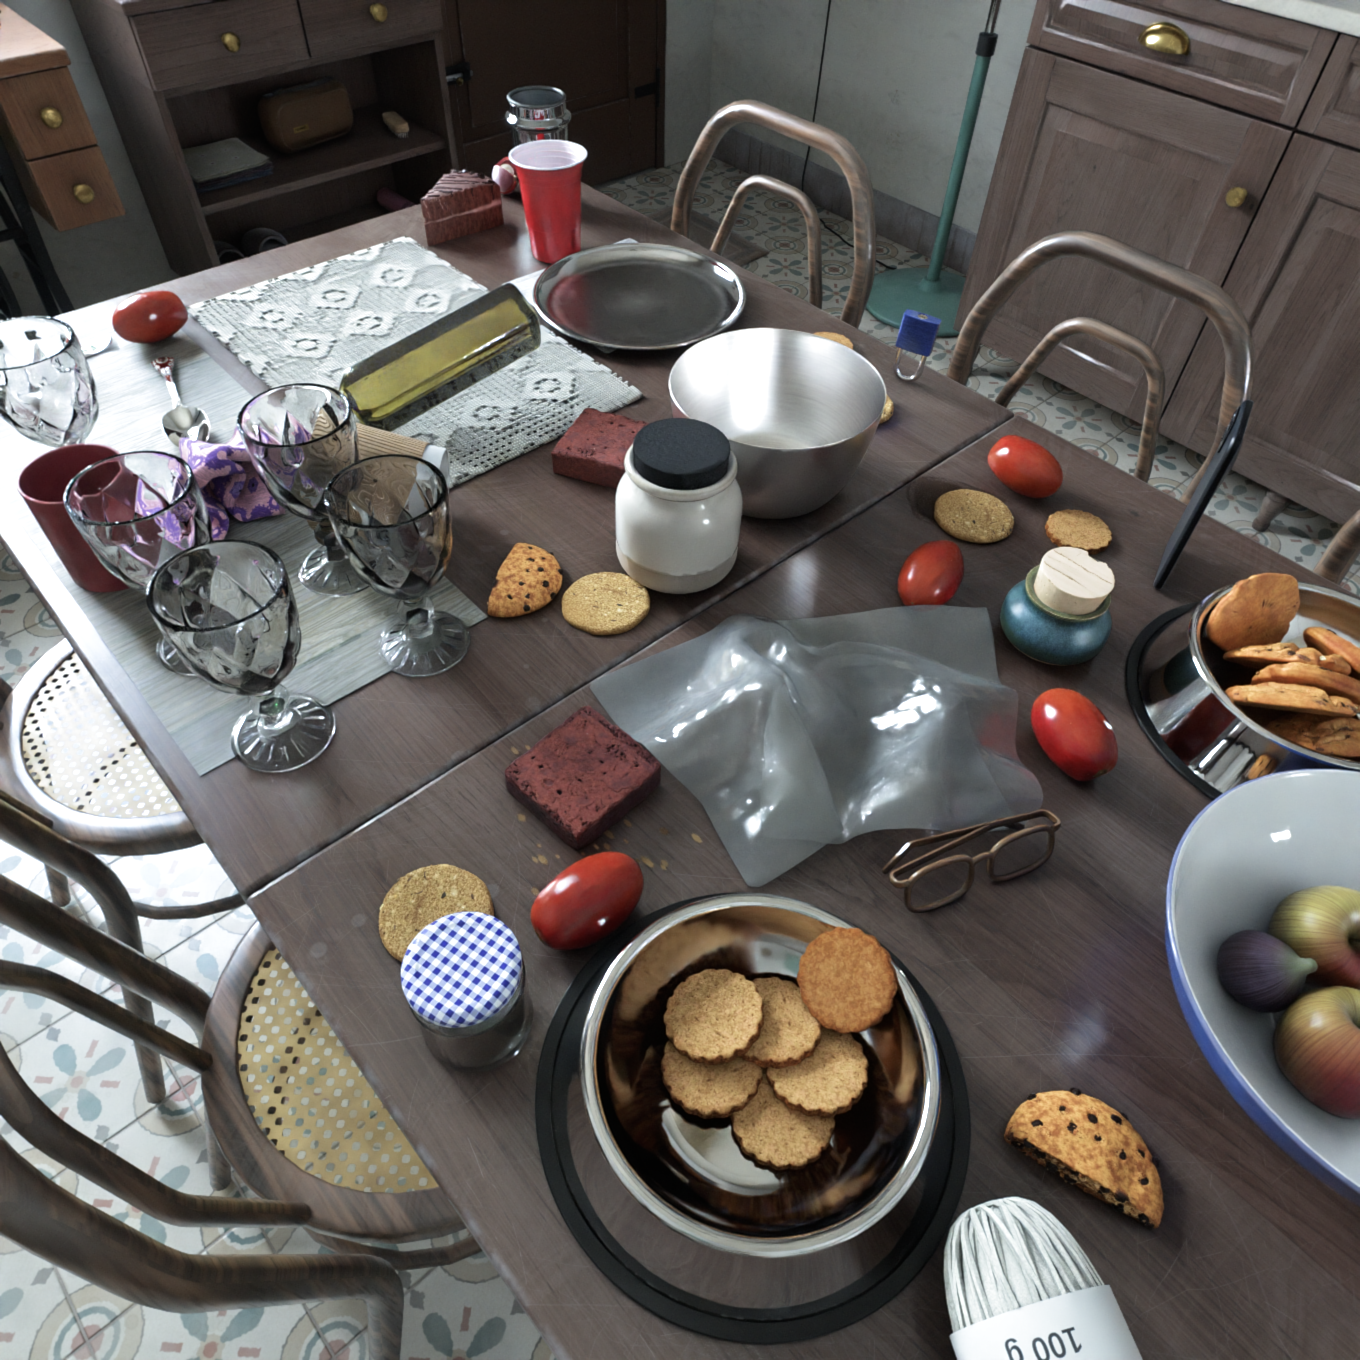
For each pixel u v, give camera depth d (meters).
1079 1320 0.444
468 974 0.538
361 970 0.627
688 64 3.149
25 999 1.378
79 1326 1.131
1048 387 2.501
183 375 1.061
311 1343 1.126
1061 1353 0.435
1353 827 0.651
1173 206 1.913
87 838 1.027
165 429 0.977
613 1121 0.534
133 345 1.097
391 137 2.381
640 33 2.971
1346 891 0.601
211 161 2.198
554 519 0.925
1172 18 1.763
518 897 0.665
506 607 0.831
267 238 2.381
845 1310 0.511
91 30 1.997
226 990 0.924
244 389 1.047
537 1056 0.595
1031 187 2.111
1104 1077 0.597
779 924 0.612
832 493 0.910
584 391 1.060
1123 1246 0.537
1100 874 0.691
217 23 1.901
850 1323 0.507
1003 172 2.135
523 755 0.714
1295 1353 0.507
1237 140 1.776
